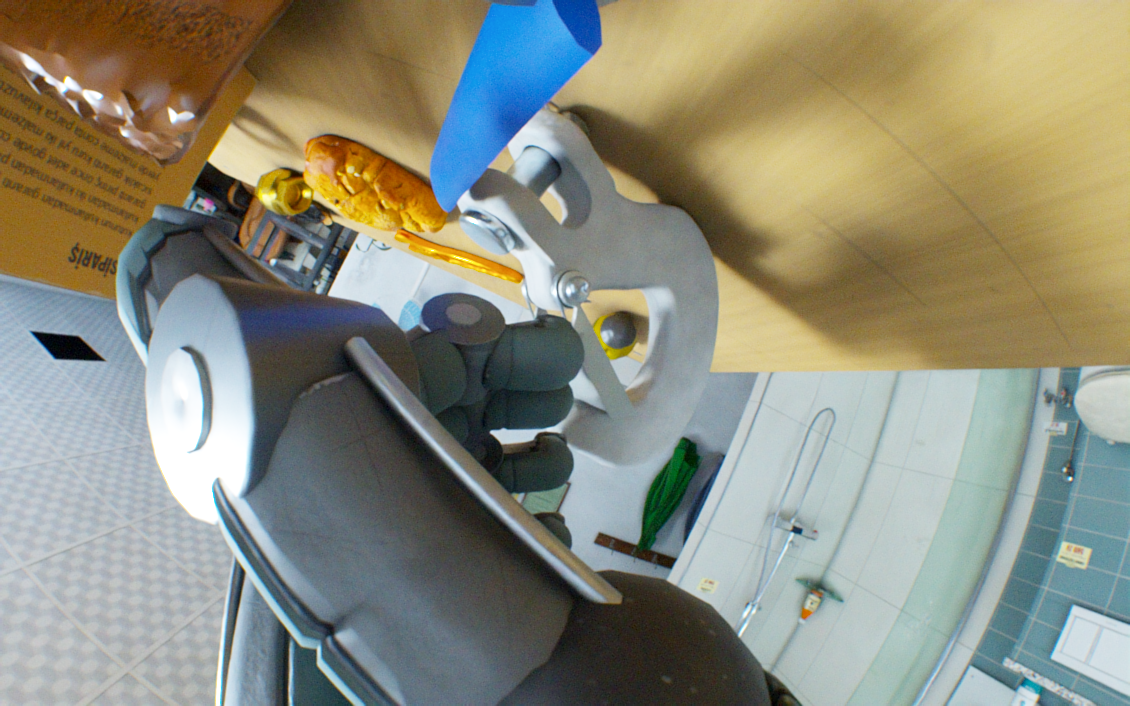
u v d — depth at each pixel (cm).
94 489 117.6
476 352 7.4
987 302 8.6
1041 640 51.6
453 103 6.2
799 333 18.8
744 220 12.4
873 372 174.7
